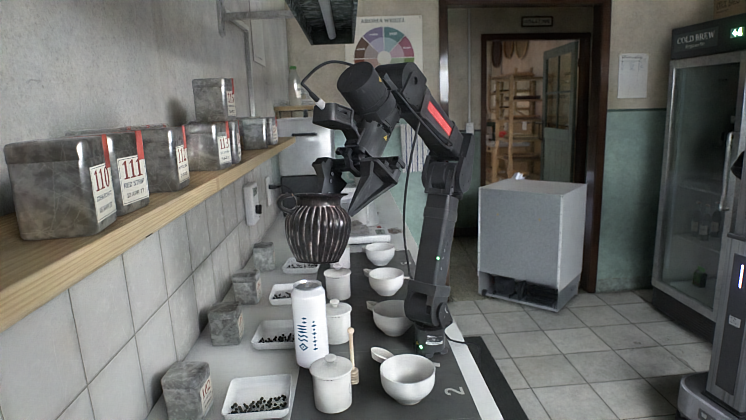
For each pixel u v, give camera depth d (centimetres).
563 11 471.7
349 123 68.2
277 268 153.1
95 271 65.3
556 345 276.0
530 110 679.7
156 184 58.9
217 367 94.1
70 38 62.8
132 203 47.5
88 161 37.8
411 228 331.8
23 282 28.3
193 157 79.9
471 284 376.8
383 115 72.2
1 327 26.1
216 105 86.7
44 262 31.6
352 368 86.7
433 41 306.7
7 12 50.3
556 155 563.5
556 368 251.8
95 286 65.1
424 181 96.5
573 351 268.2
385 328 102.5
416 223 331.3
